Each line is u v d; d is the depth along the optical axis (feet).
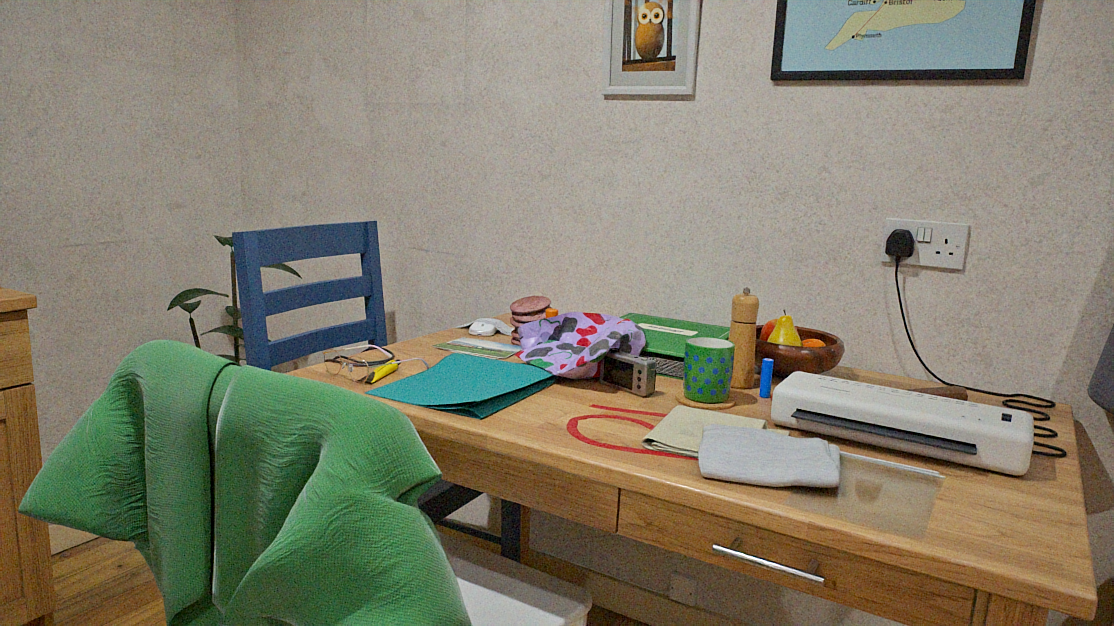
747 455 3.414
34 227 6.551
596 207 6.086
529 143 6.309
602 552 6.556
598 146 5.997
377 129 7.113
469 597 4.025
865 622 5.499
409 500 2.621
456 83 6.586
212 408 2.853
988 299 4.797
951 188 4.808
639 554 6.372
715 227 5.618
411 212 7.057
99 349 7.163
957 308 4.893
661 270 5.886
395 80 6.918
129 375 3.187
